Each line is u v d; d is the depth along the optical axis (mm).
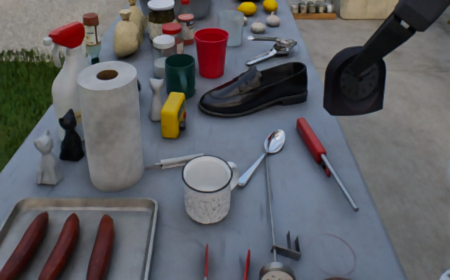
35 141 741
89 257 631
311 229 675
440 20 3509
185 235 667
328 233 667
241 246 647
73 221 664
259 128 938
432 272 1341
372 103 585
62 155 832
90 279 571
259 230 675
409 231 1492
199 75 1183
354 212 707
